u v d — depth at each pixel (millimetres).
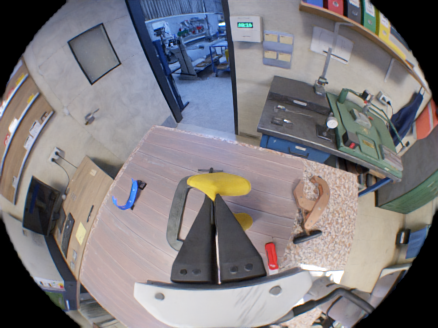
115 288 303
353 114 576
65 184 727
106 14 327
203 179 152
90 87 681
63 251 366
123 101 1057
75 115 656
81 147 866
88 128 818
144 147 754
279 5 353
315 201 467
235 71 981
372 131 504
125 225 508
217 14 5666
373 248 584
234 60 889
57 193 537
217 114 2013
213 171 596
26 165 282
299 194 477
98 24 353
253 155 632
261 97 1119
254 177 573
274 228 447
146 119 1424
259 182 558
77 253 404
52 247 306
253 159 620
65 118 624
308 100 654
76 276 283
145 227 501
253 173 584
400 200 460
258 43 688
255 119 1391
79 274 312
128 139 1289
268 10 420
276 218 467
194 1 3548
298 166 569
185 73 2753
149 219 521
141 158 712
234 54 841
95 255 403
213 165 630
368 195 992
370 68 350
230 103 2132
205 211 114
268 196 520
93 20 278
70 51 319
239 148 663
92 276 314
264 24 534
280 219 462
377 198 872
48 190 450
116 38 611
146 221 516
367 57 303
